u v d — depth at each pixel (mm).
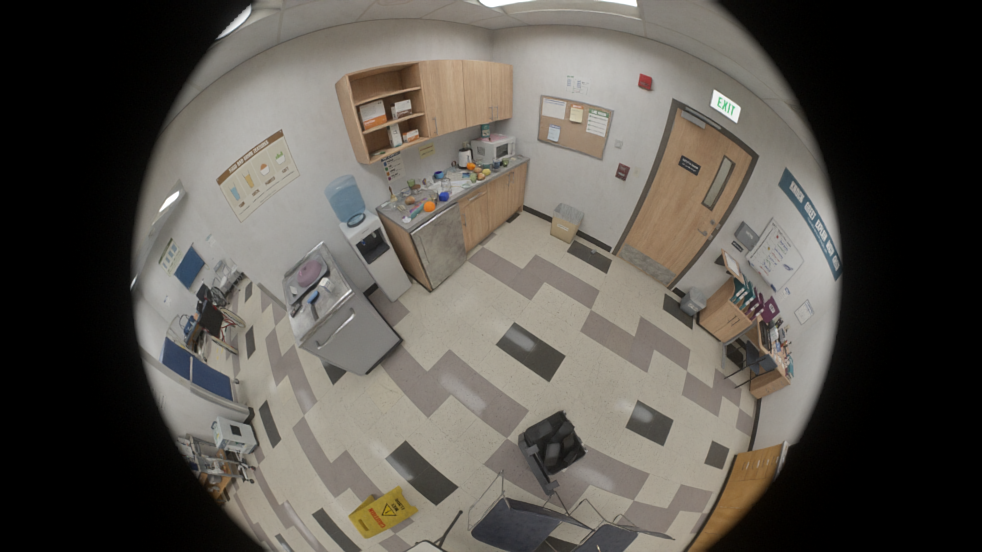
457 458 1158
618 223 2146
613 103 1273
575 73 1264
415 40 909
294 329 880
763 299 763
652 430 1076
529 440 1186
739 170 661
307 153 941
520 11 720
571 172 2160
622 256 2366
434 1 487
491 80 1488
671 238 1698
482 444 1240
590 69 1139
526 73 1551
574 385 1510
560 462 1079
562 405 1410
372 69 735
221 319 1236
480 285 2230
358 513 447
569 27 857
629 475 846
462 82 1300
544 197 2683
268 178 765
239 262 762
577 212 2431
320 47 446
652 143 1278
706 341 1490
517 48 1334
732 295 1103
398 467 1057
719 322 1322
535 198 2799
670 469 717
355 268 1858
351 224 1432
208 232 1321
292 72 436
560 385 1525
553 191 2520
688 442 829
